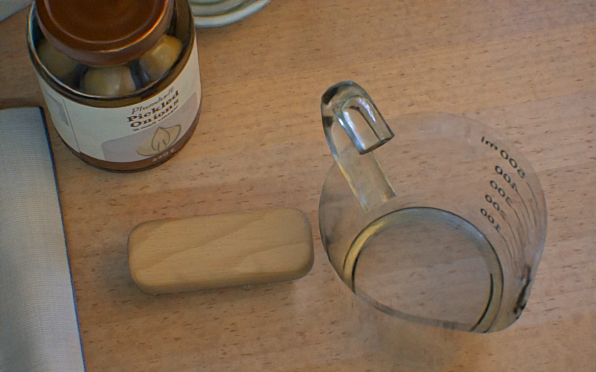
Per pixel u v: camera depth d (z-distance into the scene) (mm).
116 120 687
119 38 644
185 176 758
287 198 752
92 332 727
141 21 648
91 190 757
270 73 780
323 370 716
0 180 736
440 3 793
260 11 795
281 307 729
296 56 783
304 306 729
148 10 650
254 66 782
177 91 693
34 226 726
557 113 765
